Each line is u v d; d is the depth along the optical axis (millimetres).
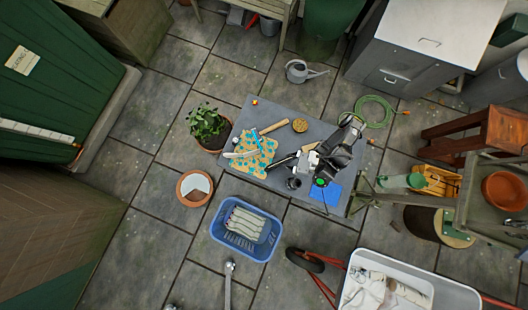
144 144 2049
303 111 2109
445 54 1518
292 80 2137
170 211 1913
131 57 2132
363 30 2099
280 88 2166
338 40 2079
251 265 1811
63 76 1531
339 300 1254
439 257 1813
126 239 1864
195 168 1995
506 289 1757
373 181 1956
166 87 2178
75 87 1645
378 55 1744
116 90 2044
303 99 2137
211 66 2226
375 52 1727
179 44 2287
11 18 1163
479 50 1494
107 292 1775
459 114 2090
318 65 2219
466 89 2076
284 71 2207
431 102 2120
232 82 2184
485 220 714
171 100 2146
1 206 1078
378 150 2018
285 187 1207
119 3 1680
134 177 1981
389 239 1847
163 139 2060
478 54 1495
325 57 2168
